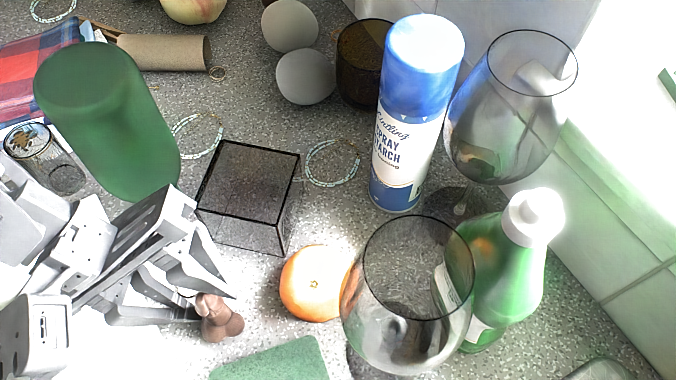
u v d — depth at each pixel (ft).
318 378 1.350
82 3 2.224
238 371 1.361
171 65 1.957
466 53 1.586
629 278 1.385
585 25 1.144
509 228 0.949
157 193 1.219
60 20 2.173
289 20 1.888
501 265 1.028
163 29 2.145
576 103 1.248
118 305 1.322
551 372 1.453
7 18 2.180
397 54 1.114
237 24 2.156
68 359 0.982
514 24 1.340
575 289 1.571
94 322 1.510
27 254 1.114
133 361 1.453
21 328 0.965
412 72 1.109
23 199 1.108
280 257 1.630
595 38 1.197
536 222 0.904
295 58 1.775
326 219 1.697
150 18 2.177
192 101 1.953
